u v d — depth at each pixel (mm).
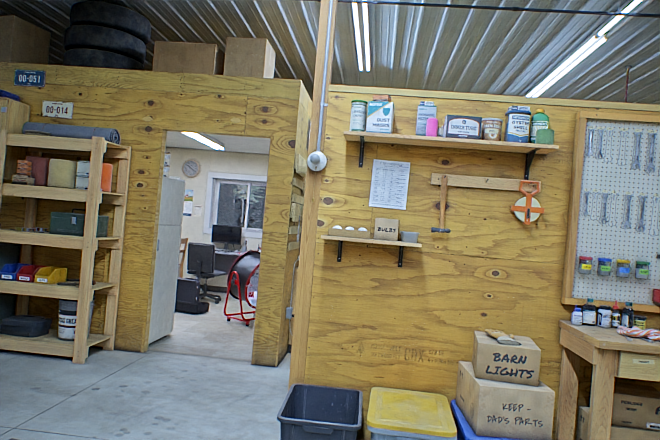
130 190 4906
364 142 3122
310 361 3136
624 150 2965
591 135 2968
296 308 3149
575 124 3022
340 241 3085
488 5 4694
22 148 4940
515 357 2604
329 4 3145
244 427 3350
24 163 4588
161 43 5143
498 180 3038
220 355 5016
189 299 6904
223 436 3187
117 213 4872
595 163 2977
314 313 3138
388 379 3096
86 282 4385
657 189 2949
